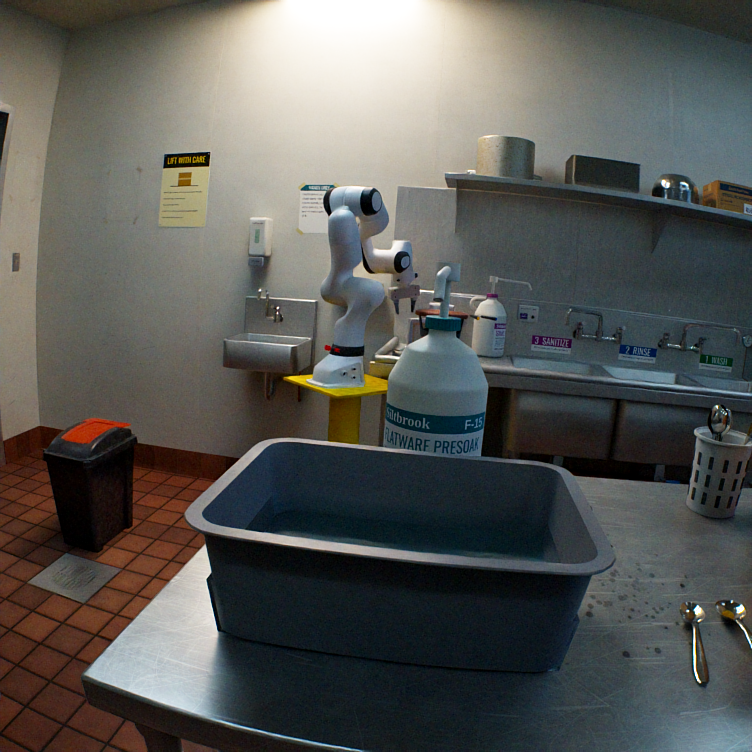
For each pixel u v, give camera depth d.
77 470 2.203
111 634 1.775
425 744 0.420
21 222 3.009
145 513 2.767
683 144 2.628
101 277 3.191
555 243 2.824
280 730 0.423
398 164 2.859
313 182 2.932
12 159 2.780
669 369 2.824
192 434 3.285
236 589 0.525
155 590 2.108
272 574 0.514
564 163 2.745
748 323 2.744
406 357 0.868
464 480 0.751
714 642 0.549
